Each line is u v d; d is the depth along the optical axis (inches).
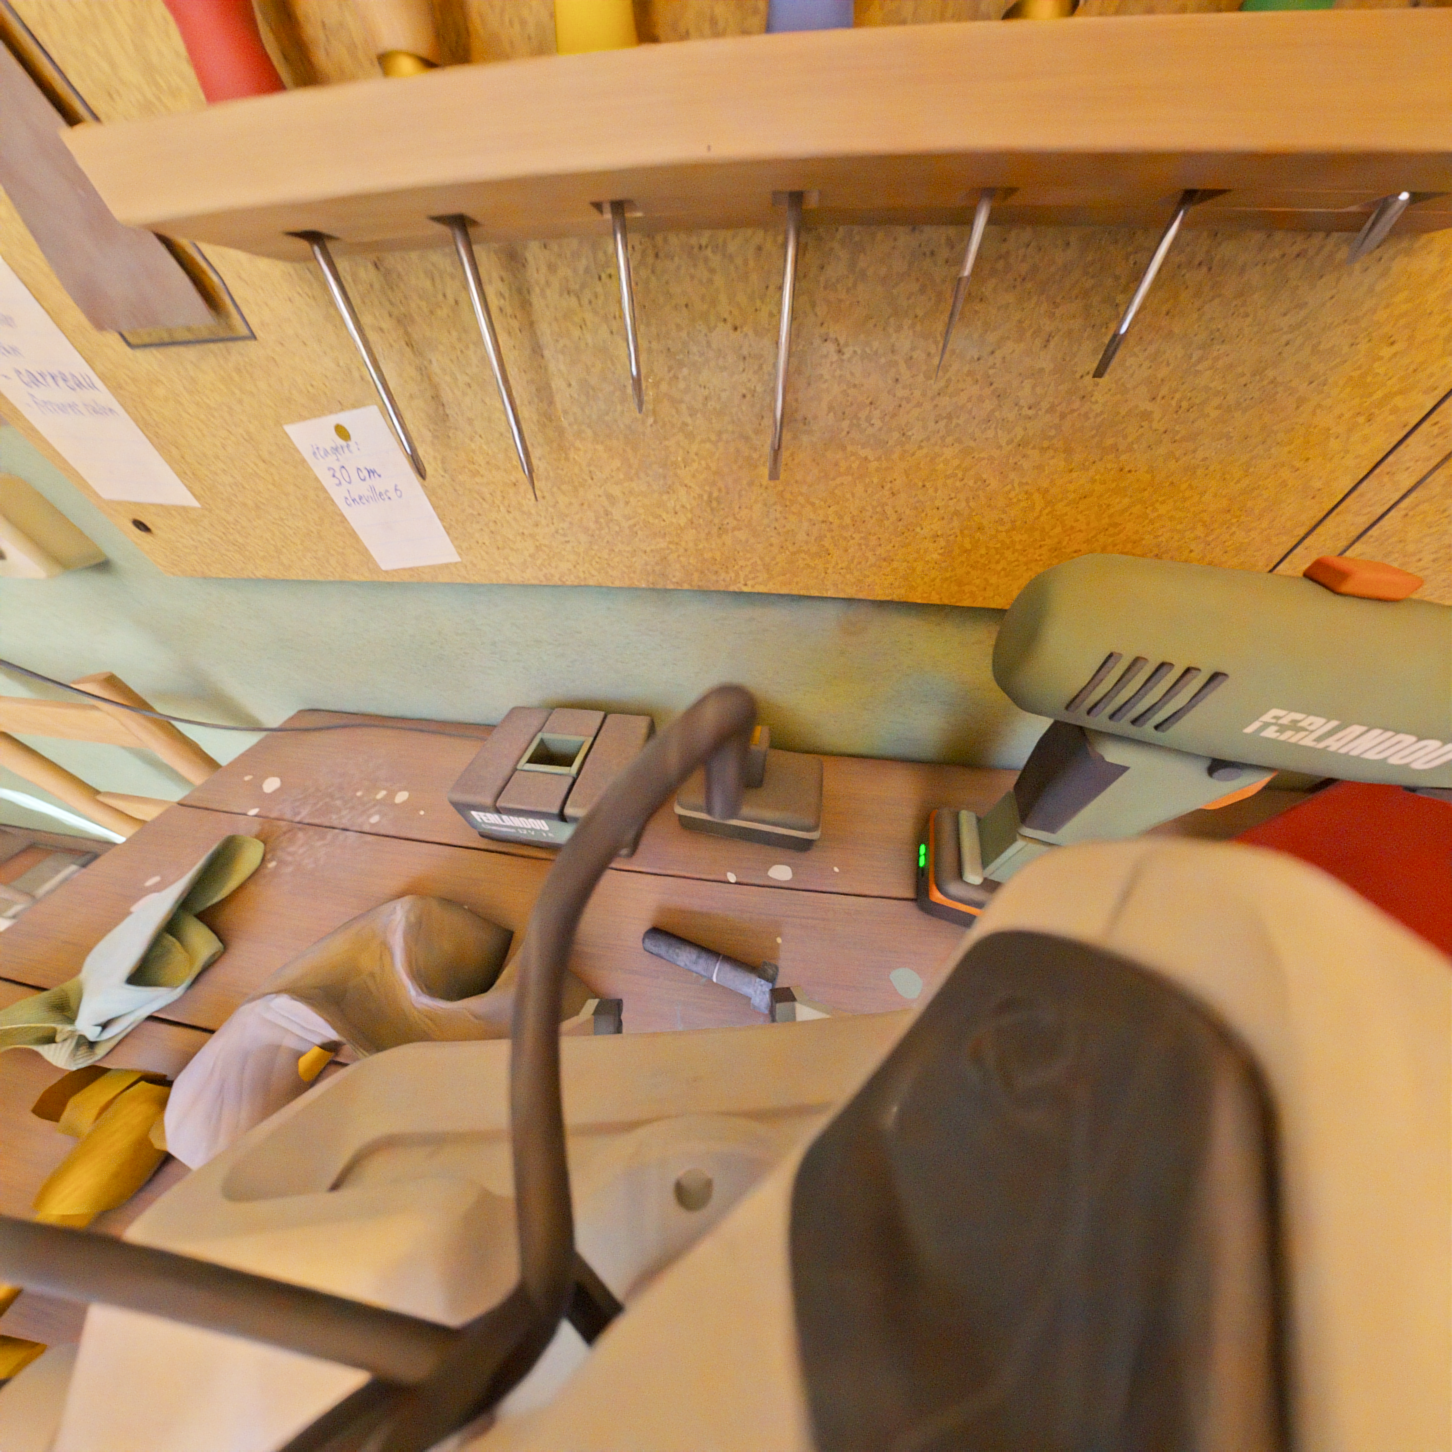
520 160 3.74
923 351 6.04
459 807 9.84
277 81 4.18
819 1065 3.70
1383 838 7.07
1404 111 2.93
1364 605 3.70
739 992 8.56
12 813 37.11
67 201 5.41
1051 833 7.04
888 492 7.58
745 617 10.68
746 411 6.92
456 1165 2.75
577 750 11.43
